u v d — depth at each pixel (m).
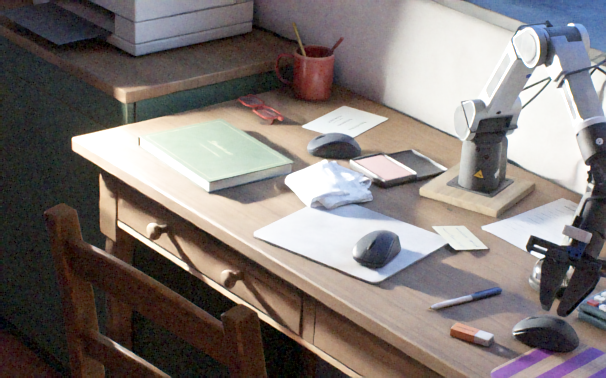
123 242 3.044
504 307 2.460
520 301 2.481
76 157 3.294
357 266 2.553
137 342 3.333
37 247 3.517
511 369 2.286
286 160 2.886
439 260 2.597
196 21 3.321
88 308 2.431
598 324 2.406
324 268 2.551
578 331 2.402
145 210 2.920
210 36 3.359
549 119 2.899
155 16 3.249
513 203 2.805
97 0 3.313
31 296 3.592
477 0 2.982
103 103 3.171
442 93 3.104
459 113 2.778
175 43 3.306
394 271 2.543
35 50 3.315
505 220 2.746
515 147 2.982
